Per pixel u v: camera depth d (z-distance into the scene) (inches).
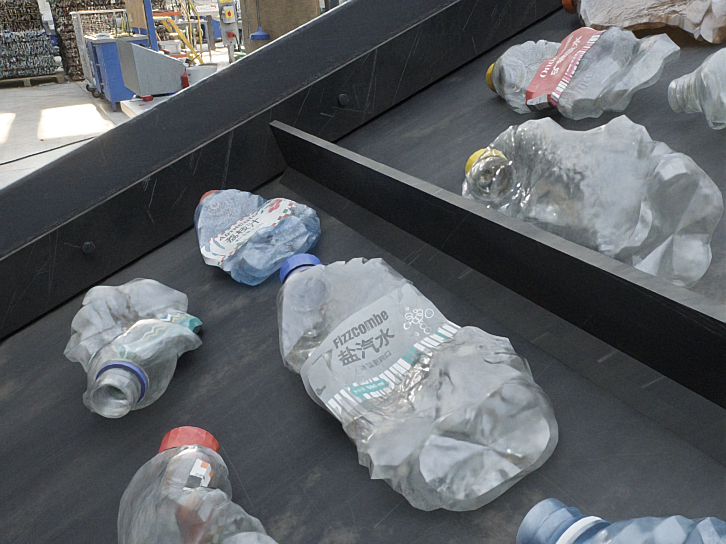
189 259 24.47
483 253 15.30
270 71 26.27
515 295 14.89
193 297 21.87
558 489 11.08
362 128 28.61
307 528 12.44
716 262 13.94
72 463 16.98
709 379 10.51
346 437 13.97
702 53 21.96
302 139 23.23
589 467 11.19
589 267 11.80
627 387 12.01
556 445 11.80
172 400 17.54
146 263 25.73
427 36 28.54
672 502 10.16
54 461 17.36
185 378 18.15
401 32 28.08
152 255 26.15
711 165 16.76
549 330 13.82
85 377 20.33
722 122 18.15
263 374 16.91
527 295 14.48
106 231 25.23
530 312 14.38
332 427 14.37
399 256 18.88
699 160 17.13
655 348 11.34
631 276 11.05
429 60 28.97
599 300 12.08
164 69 116.95
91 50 345.14
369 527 11.92
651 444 11.10
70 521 15.19
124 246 25.73
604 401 12.17
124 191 25.03
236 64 25.59
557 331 13.65
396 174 17.82
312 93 27.07
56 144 252.55
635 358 12.05
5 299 24.42
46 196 24.13
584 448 11.53
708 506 9.90
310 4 87.80
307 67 26.90
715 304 9.86
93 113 319.51
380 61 27.94
